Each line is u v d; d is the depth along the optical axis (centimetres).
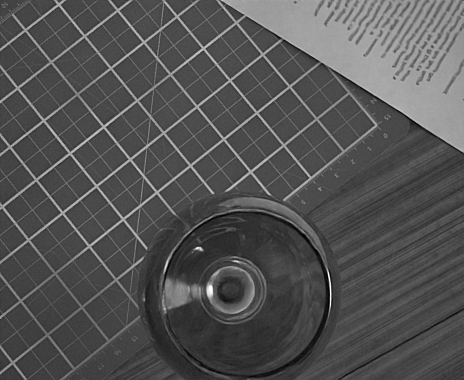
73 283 70.8
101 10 73.1
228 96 72.4
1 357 70.2
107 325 70.5
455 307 71.1
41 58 72.7
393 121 72.2
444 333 70.8
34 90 72.4
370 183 72.0
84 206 71.4
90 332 70.4
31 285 70.8
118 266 71.0
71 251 71.1
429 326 70.9
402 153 72.3
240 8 73.1
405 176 72.1
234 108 72.3
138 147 71.9
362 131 72.2
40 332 70.4
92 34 72.9
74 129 72.1
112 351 70.3
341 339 70.8
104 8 73.1
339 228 71.7
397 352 70.7
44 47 72.7
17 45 72.8
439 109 72.6
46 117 72.2
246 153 71.9
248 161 71.9
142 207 71.4
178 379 70.4
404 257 71.4
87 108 72.2
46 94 72.3
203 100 72.4
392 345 70.7
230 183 71.7
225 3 73.2
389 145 72.0
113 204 71.5
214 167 71.8
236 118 72.2
